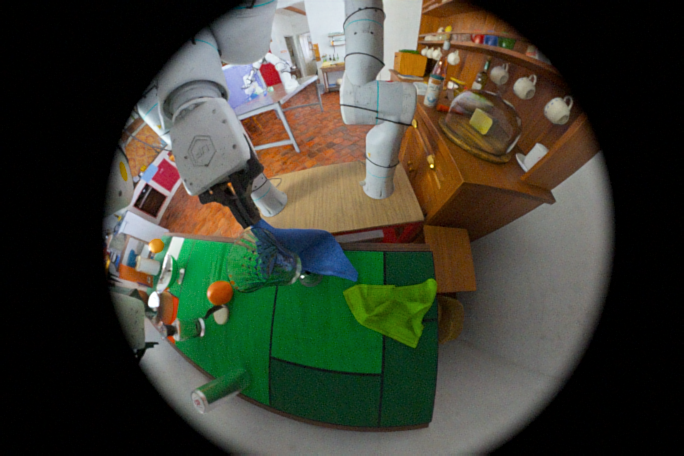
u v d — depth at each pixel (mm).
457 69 629
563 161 169
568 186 209
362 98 252
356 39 165
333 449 129
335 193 624
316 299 294
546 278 302
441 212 495
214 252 351
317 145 1823
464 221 550
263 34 75
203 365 199
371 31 150
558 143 146
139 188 996
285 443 119
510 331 416
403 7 454
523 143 369
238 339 248
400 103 253
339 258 314
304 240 267
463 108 495
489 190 308
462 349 614
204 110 78
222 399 112
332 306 287
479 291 709
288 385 208
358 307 270
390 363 230
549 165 206
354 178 657
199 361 202
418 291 290
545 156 198
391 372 221
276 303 290
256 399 181
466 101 432
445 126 382
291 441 130
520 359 302
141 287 481
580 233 174
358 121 312
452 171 339
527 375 210
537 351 241
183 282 305
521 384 189
